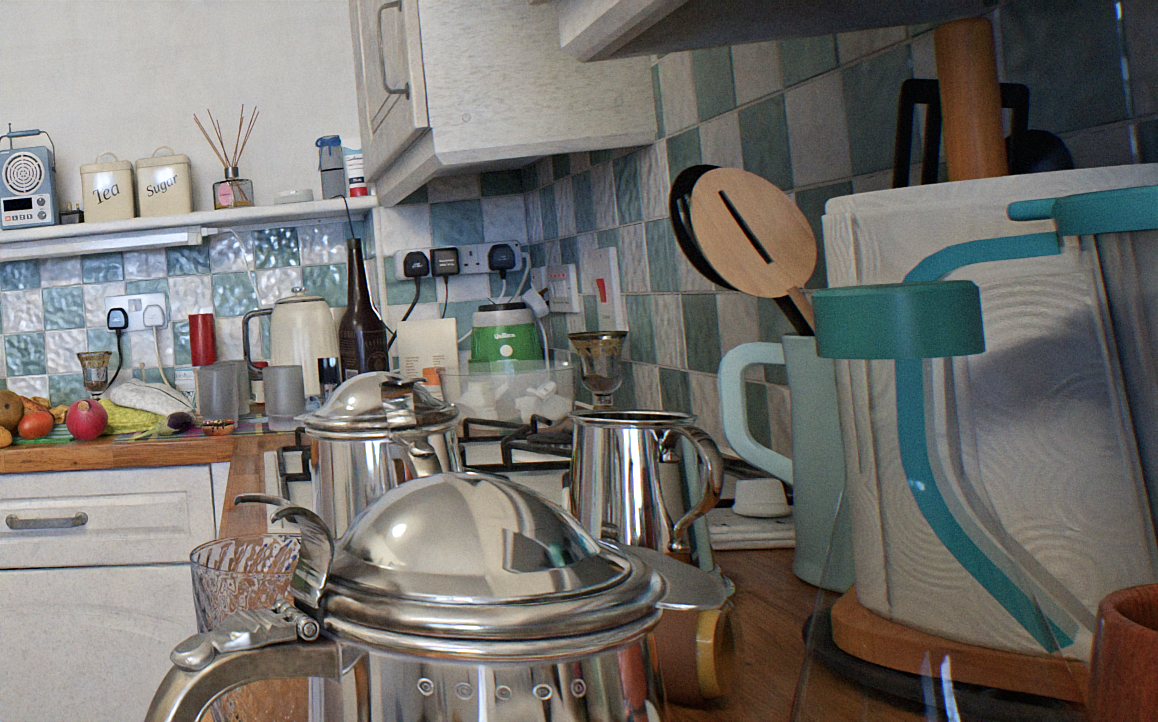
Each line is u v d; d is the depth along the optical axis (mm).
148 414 1893
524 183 2035
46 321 2405
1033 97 711
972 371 488
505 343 1867
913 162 844
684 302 1320
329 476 632
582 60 813
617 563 263
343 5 2295
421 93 1428
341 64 2293
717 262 717
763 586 714
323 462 637
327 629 270
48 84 2425
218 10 2350
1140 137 629
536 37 1398
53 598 1786
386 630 255
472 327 2058
